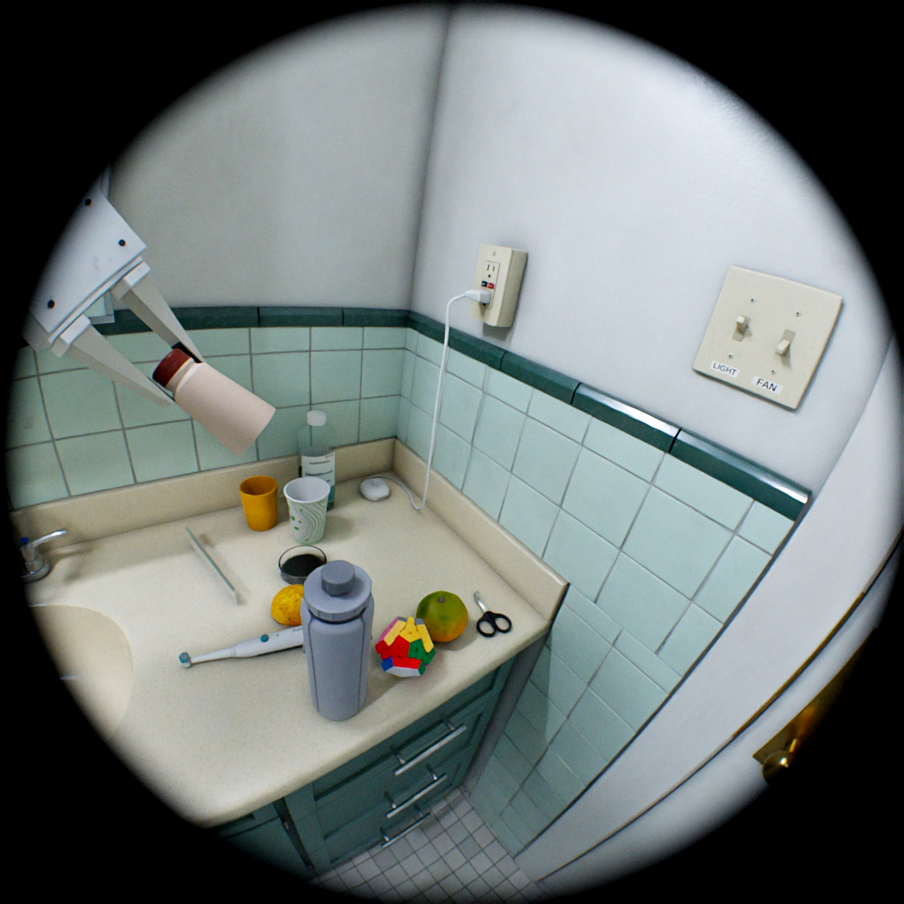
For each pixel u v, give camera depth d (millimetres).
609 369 521
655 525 499
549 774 754
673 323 445
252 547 704
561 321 565
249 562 672
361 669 439
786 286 342
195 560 650
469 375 728
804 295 331
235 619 569
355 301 771
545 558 662
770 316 360
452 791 1078
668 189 414
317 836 601
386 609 639
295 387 768
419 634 524
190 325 600
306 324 720
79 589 541
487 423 713
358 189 671
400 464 971
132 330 549
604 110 444
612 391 524
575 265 530
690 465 452
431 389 830
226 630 550
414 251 795
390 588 678
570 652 654
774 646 392
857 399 317
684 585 480
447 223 712
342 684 428
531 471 651
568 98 476
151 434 638
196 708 444
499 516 737
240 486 715
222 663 505
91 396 553
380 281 783
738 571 425
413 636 518
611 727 608
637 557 527
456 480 820
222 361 661
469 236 675
